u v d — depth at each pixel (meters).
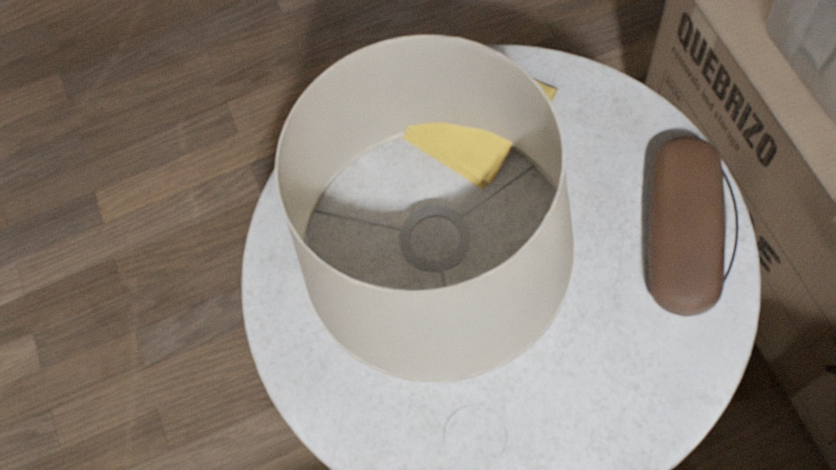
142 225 1.370
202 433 1.223
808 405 1.108
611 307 0.721
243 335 1.277
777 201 0.976
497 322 0.634
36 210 1.401
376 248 0.764
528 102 0.664
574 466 0.672
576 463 0.673
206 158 1.409
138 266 1.341
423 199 0.779
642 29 1.426
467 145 0.787
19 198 1.413
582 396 0.693
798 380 1.108
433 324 0.608
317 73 1.455
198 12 1.534
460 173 0.785
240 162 1.399
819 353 1.021
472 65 0.669
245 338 1.275
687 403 0.683
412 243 0.763
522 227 0.759
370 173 0.796
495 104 0.719
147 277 1.332
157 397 1.252
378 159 0.801
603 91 0.806
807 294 0.993
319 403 0.713
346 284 0.584
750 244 0.731
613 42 1.421
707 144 0.733
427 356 0.660
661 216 0.712
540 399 0.696
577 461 0.673
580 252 0.744
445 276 0.747
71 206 1.397
